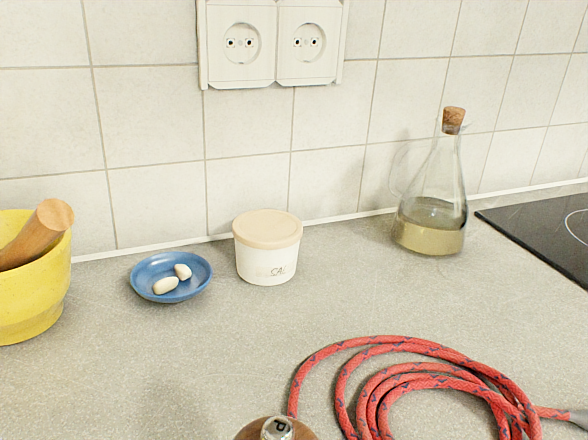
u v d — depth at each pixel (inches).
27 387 14.92
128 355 16.26
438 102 24.22
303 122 21.86
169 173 20.56
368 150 23.95
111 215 20.45
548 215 26.47
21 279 14.85
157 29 17.81
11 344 16.42
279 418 7.77
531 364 16.94
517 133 27.32
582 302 20.22
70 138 18.42
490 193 28.73
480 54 23.83
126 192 20.23
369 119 23.13
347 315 18.65
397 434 14.17
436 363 16.16
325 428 14.21
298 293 19.67
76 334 16.99
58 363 15.81
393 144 24.37
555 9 24.30
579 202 28.13
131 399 14.73
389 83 22.63
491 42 23.75
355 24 20.64
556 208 27.28
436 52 22.82
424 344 17.19
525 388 15.98
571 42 25.70
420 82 23.26
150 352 16.43
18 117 17.43
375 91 22.54
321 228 24.36
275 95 20.75
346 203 24.98
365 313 18.81
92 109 18.23
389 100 23.06
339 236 23.78
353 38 20.90
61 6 16.38
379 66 22.01
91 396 14.75
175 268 19.73
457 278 21.22
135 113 18.89
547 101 27.05
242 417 14.38
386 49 21.75
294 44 19.98
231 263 21.26
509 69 24.96
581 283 21.20
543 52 25.29
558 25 24.84
